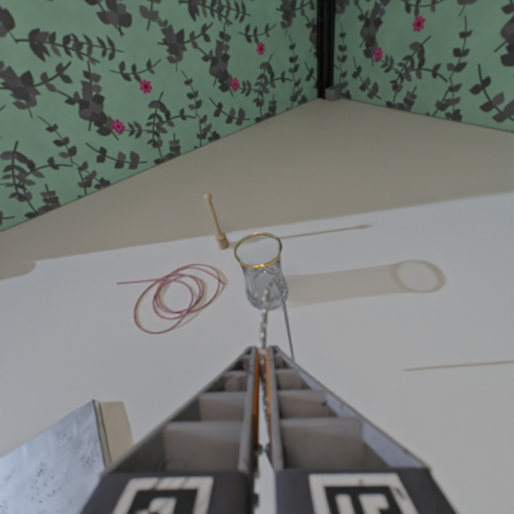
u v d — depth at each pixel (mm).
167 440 79
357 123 791
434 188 531
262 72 840
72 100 638
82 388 363
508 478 241
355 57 840
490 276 379
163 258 519
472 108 660
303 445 78
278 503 56
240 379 107
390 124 752
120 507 56
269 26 783
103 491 60
